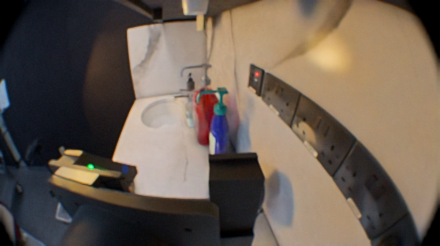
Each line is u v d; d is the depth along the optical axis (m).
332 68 0.183
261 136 0.472
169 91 1.237
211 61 0.998
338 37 0.149
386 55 0.078
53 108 0.989
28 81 0.614
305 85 0.258
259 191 0.067
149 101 1.149
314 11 0.170
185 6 0.241
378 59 0.094
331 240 0.182
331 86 0.195
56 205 1.001
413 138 0.057
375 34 0.081
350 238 0.138
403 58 0.051
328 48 0.177
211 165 0.074
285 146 0.353
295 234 0.302
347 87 0.163
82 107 1.053
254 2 0.340
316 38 0.195
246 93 0.538
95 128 1.223
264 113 0.436
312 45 0.210
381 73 0.096
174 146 0.749
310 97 0.251
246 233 0.078
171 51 1.041
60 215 0.625
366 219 0.114
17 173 0.908
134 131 0.832
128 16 0.767
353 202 0.149
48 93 0.869
